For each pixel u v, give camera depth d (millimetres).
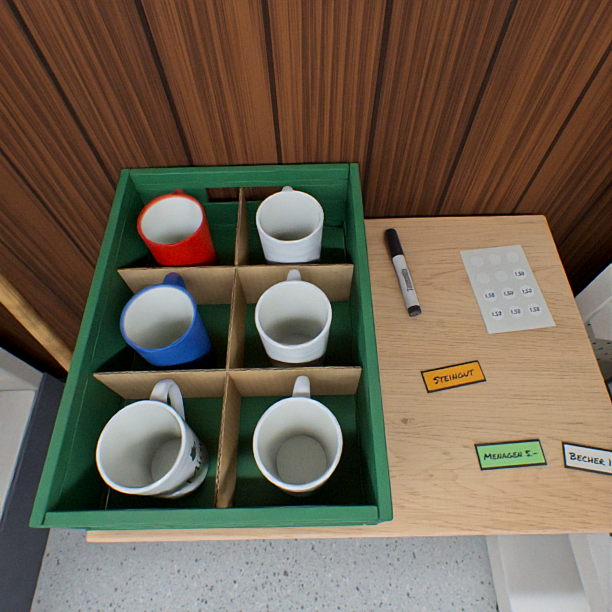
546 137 558
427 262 614
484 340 555
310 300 472
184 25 432
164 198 514
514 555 992
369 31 439
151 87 490
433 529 454
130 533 458
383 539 1100
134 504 460
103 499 456
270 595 1049
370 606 1034
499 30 440
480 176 617
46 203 652
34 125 531
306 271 506
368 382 409
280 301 475
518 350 548
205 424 499
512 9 422
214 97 502
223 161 586
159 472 468
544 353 545
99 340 458
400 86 493
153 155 575
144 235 487
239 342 507
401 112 523
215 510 358
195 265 524
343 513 355
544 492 469
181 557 1090
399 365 541
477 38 447
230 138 553
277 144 563
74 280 842
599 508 461
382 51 457
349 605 1036
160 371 439
